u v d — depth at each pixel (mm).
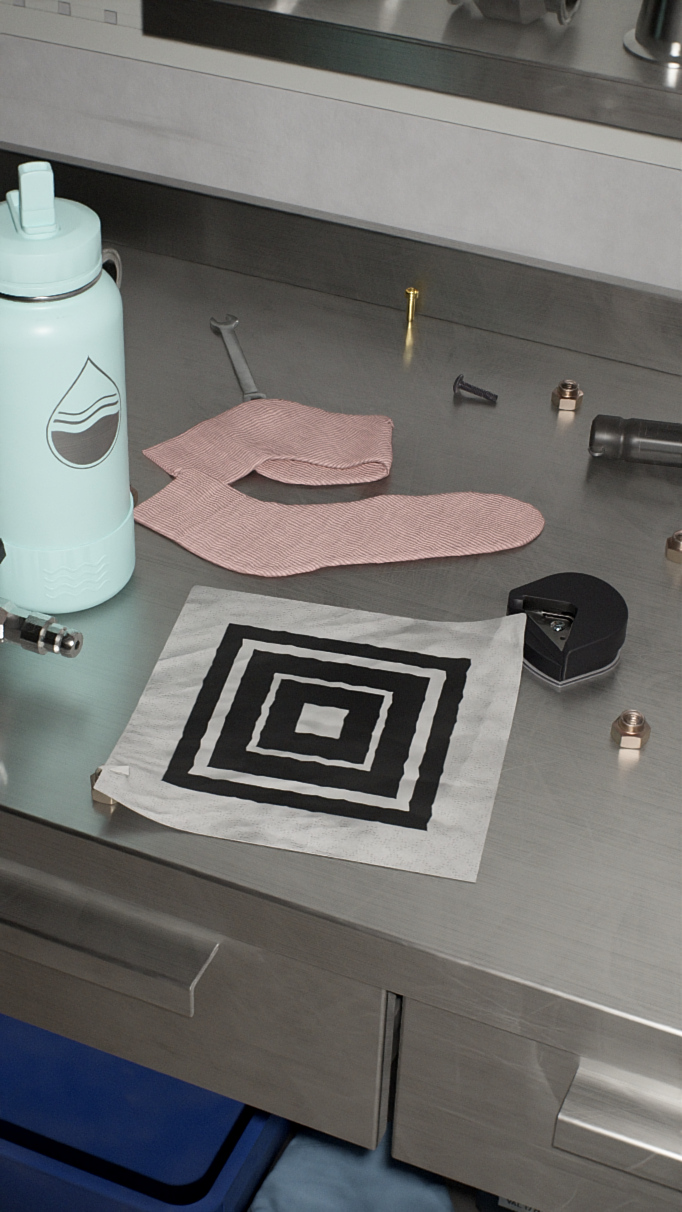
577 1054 987
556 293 1428
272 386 1400
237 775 1082
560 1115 986
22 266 1056
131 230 1545
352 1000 1051
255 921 1027
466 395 1398
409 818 1060
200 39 1266
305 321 1473
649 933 1000
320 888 1019
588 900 1017
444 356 1439
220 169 1507
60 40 1463
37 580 1167
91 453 1127
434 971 994
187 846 1040
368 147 1446
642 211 1389
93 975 1071
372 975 1015
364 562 1235
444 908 1010
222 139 1491
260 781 1079
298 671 1153
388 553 1242
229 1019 1102
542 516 1280
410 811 1064
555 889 1023
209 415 1368
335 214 1479
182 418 1364
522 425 1369
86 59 1499
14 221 1070
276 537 1252
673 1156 969
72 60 1505
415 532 1259
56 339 1074
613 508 1294
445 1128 1081
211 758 1092
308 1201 1686
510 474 1321
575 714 1132
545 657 1147
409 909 1009
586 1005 965
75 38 1457
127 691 1136
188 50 1425
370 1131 1109
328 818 1058
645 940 997
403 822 1057
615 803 1075
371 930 998
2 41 1520
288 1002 1073
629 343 1427
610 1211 1065
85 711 1122
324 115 1446
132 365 1417
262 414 1352
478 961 983
